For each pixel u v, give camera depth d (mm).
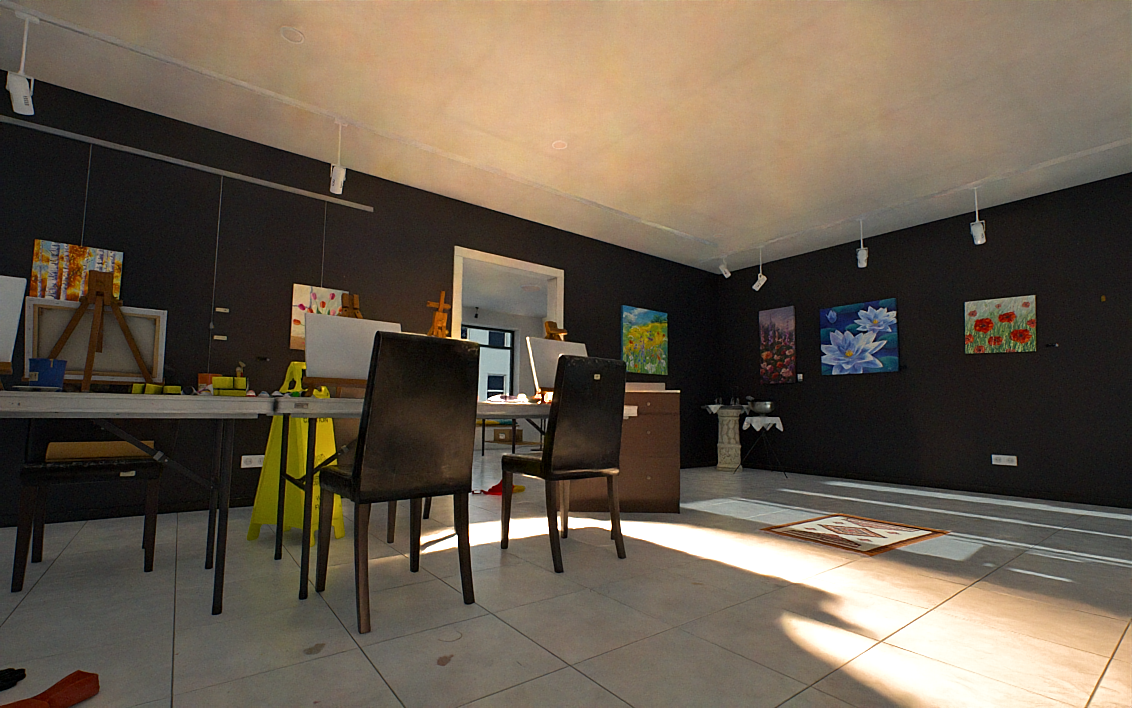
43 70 3007
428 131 3611
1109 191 4161
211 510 2208
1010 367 4592
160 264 3398
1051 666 1425
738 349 6860
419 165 4112
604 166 4090
